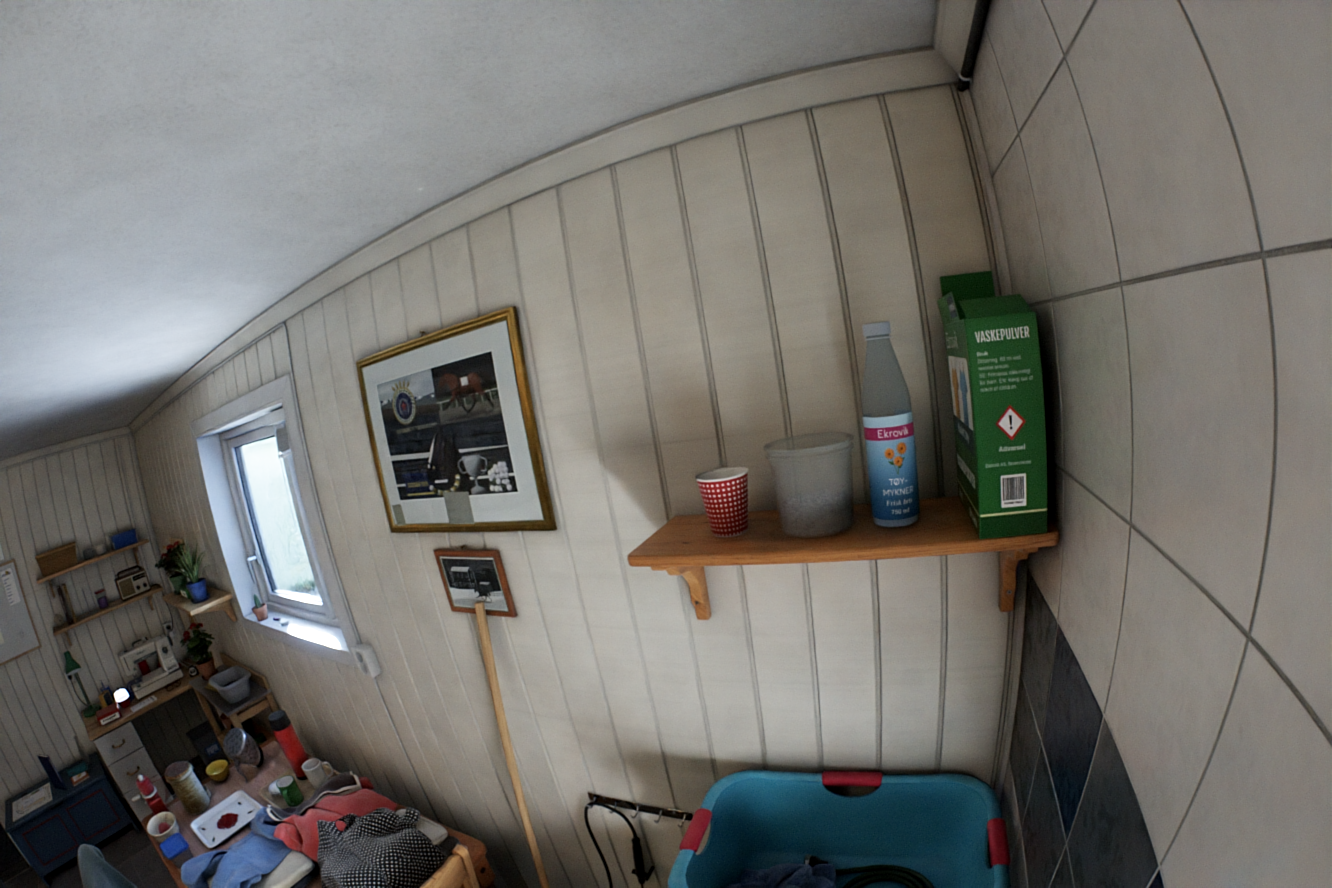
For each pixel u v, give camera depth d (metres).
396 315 1.112
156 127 0.349
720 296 0.841
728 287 0.833
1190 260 0.216
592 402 0.970
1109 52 0.223
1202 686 0.217
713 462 0.904
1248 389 0.178
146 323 0.939
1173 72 0.162
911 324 0.744
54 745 1.255
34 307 0.481
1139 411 0.326
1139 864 0.235
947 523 0.660
